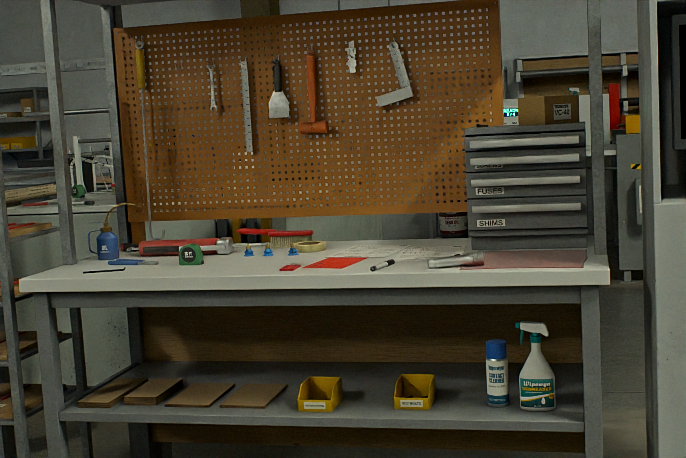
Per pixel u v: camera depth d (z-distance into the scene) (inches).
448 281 113.20
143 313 153.37
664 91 127.66
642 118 122.91
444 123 138.99
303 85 143.03
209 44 145.56
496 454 155.15
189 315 151.62
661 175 129.00
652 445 120.52
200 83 146.61
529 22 378.26
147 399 129.40
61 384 129.62
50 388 128.24
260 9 378.04
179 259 130.04
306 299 119.29
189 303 122.90
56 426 128.72
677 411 109.02
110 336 189.90
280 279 117.87
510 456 153.92
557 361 139.43
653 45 104.99
